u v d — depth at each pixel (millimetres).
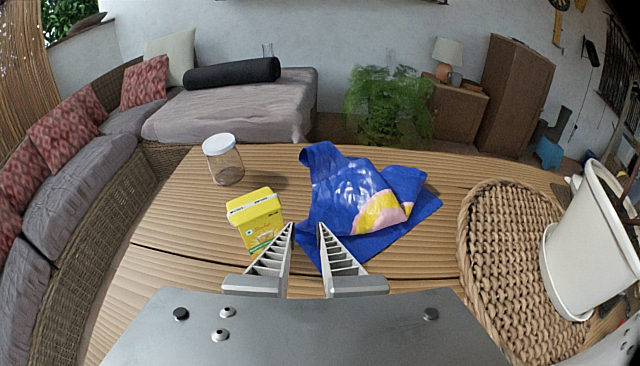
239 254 323
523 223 308
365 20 1215
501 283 240
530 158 1392
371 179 362
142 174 1088
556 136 1162
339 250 148
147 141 1086
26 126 599
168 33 1323
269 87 1110
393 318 71
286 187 419
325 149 403
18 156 485
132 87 1140
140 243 335
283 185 423
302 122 930
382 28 1237
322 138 1522
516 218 320
